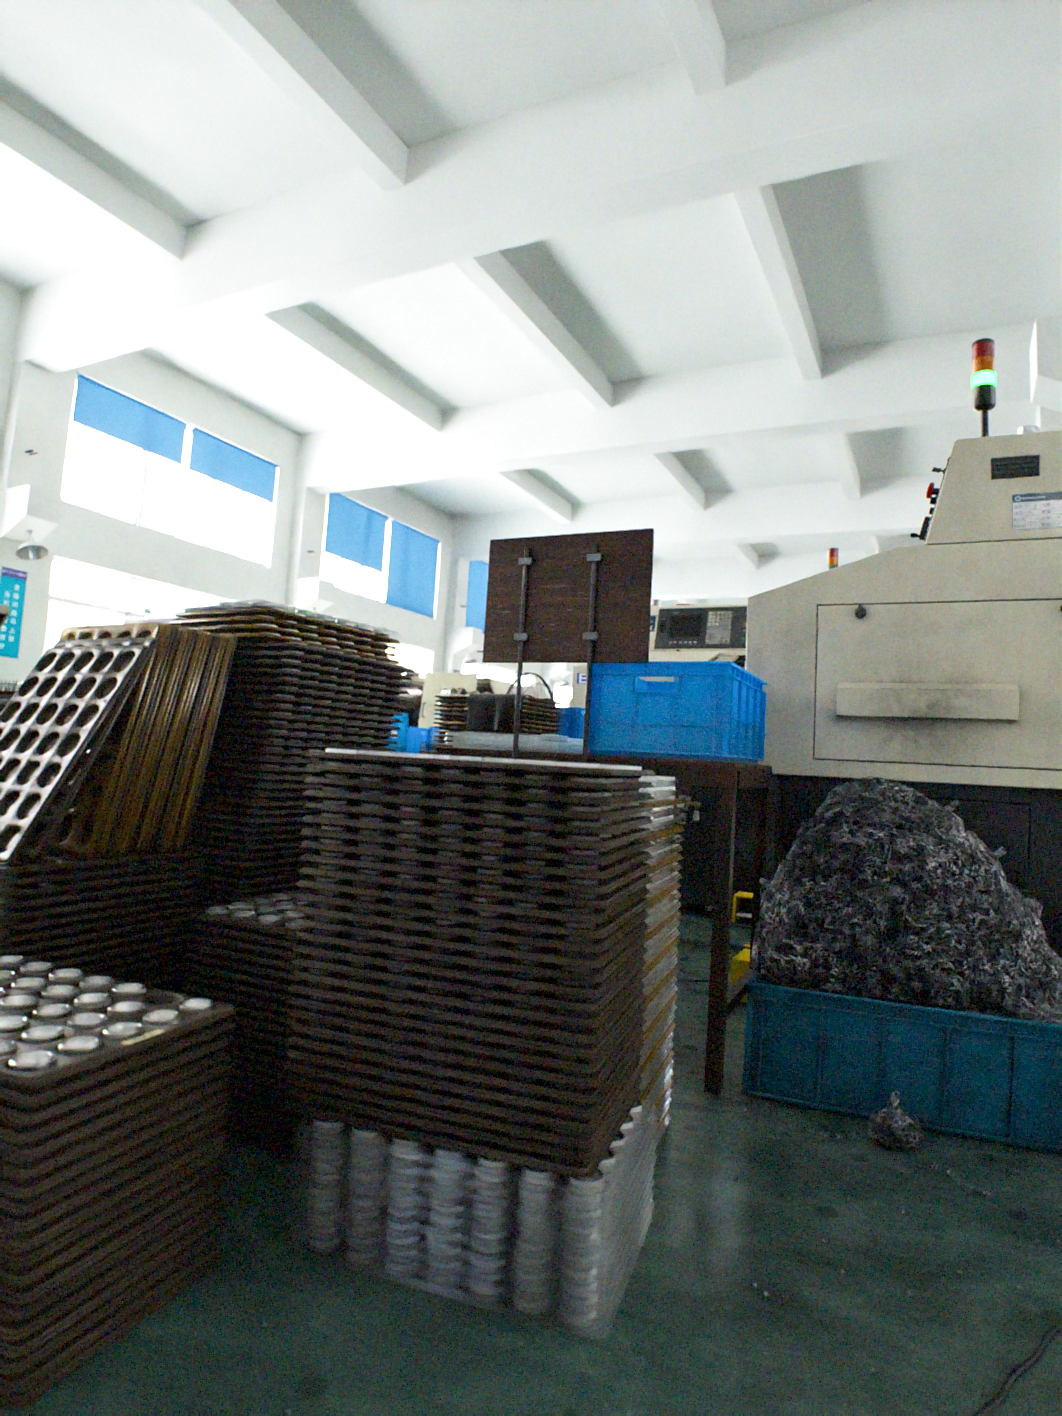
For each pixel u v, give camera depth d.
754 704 1.903
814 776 1.998
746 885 3.433
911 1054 1.453
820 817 1.712
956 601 1.866
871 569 1.954
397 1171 0.966
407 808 1.021
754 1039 1.565
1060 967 1.511
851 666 1.954
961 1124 1.408
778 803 2.029
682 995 2.254
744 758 1.785
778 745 2.014
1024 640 1.792
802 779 2.009
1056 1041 1.358
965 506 1.872
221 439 15.190
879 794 1.703
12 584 11.499
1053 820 1.758
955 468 1.889
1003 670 1.806
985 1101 1.397
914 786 1.893
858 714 1.901
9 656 11.482
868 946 1.525
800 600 2.023
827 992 1.549
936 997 1.459
